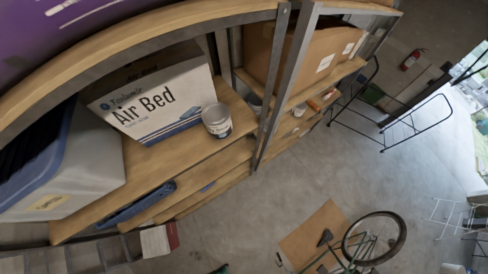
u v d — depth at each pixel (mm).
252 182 1757
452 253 941
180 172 480
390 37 1661
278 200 1635
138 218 714
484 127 2032
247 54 653
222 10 159
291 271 1203
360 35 686
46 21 86
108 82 298
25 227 448
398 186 1627
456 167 1679
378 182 1688
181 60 330
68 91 111
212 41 581
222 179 1274
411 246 1157
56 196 241
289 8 206
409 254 1108
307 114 1147
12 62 78
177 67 332
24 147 192
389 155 1911
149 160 491
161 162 488
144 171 467
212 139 542
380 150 1966
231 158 943
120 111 331
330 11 263
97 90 284
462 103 2917
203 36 544
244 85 990
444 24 980
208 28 170
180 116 486
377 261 630
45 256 444
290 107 635
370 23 1282
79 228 331
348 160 1892
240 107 628
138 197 428
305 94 679
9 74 84
